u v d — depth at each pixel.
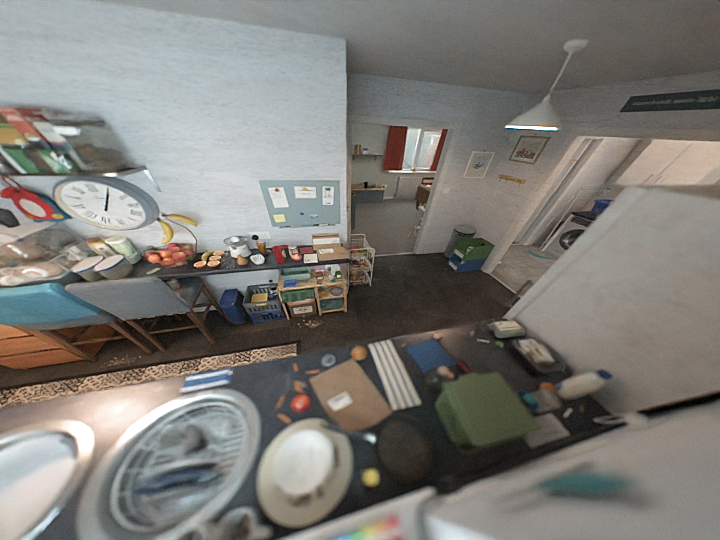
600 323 0.878
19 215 1.325
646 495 0.244
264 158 1.408
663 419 0.659
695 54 1.047
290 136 1.355
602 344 0.882
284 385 0.900
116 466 0.685
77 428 0.742
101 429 0.745
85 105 1.068
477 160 2.599
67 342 1.560
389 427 0.788
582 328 0.941
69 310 1.311
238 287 2.155
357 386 0.908
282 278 1.959
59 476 0.739
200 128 1.229
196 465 0.712
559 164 2.083
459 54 1.230
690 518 0.189
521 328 1.157
